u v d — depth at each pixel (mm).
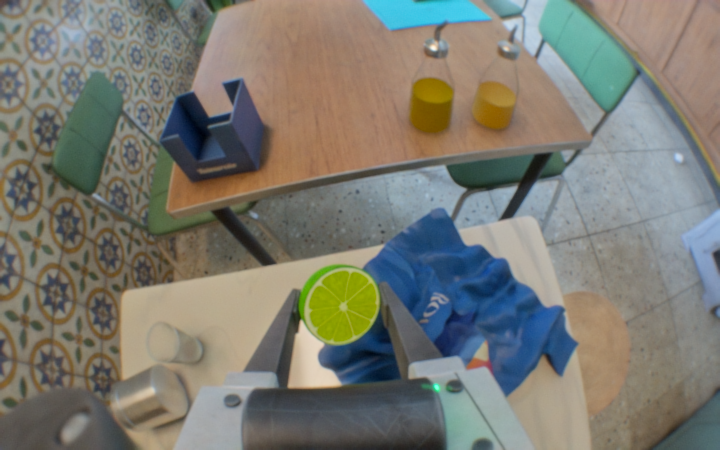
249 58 592
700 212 1084
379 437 69
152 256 1093
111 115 675
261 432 69
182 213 456
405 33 580
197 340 368
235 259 1230
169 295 396
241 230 616
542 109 468
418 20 597
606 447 761
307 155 461
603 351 552
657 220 1109
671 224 1088
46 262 552
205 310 384
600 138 1330
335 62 551
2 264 396
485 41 558
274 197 1329
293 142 474
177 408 297
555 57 1625
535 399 302
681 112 1147
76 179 543
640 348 897
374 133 467
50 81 541
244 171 455
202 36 1238
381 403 76
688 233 1043
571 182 1237
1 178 402
